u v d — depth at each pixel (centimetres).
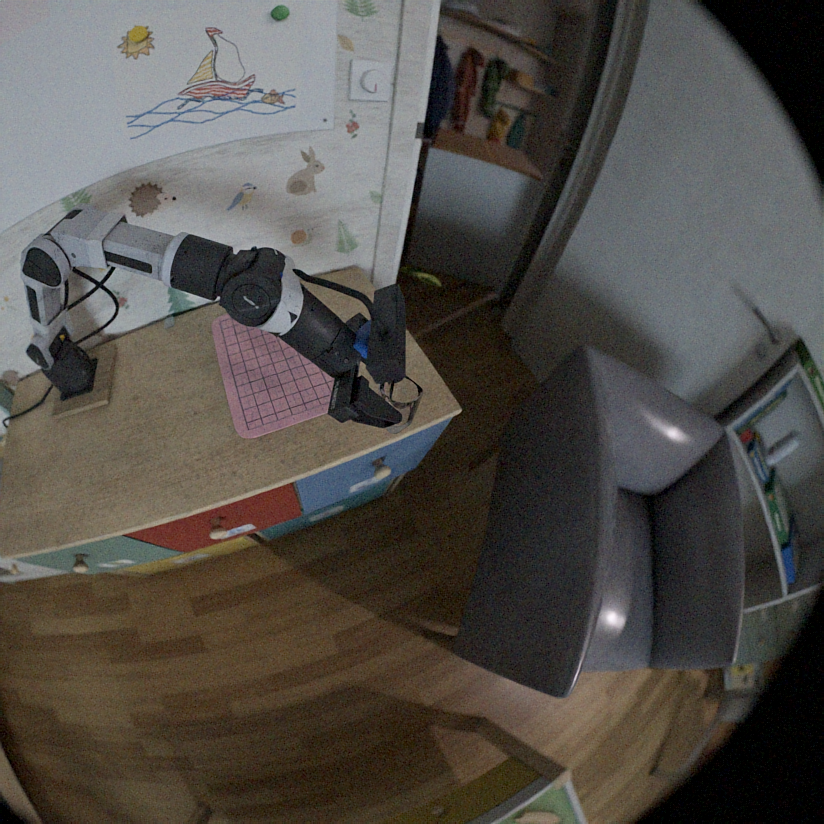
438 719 61.2
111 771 34.5
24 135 21.8
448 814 22.2
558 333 118.3
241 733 57.6
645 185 54.9
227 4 21.0
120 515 40.1
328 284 28.7
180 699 62.3
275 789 44.0
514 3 107.2
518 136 236.2
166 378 55.0
